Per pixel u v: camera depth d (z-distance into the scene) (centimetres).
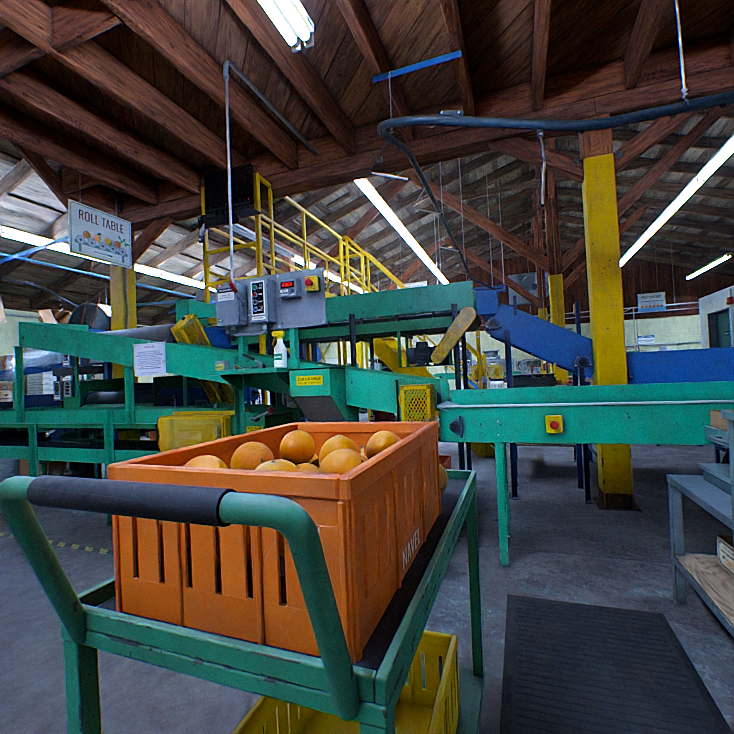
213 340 387.4
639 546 222.6
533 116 304.6
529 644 146.1
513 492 320.0
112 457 298.3
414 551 67.1
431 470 82.4
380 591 50.8
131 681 136.2
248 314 251.3
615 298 285.6
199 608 49.6
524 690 124.8
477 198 933.7
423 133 335.2
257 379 255.4
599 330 289.0
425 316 352.1
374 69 256.2
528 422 202.2
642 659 135.2
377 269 1107.7
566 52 279.6
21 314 682.6
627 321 1245.7
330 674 35.5
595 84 291.5
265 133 326.8
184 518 33.6
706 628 150.0
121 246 395.8
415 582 58.9
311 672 39.3
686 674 127.3
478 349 856.6
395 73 256.8
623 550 218.8
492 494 331.8
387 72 258.6
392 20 249.1
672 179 800.5
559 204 1030.2
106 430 297.6
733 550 145.7
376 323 353.9
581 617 160.5
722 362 274.5
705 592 138.6
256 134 319.2
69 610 48.7
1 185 454.8
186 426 259.2
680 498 166.0
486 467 427.1
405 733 94.5
